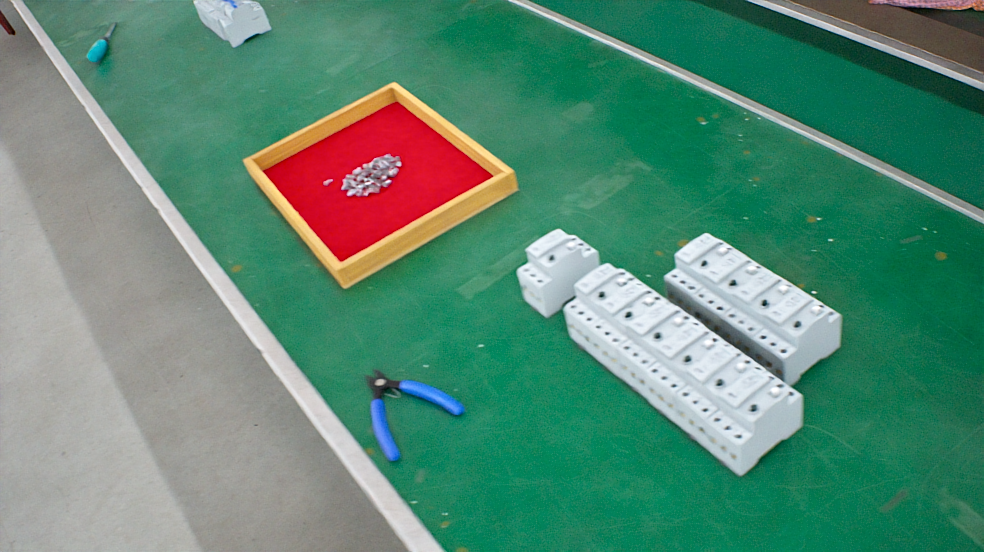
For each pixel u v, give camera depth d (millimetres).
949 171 1071
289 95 1549
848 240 1025
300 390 1036
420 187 1261
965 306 920
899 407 851
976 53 1212
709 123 1240
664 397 886
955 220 1011
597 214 1151
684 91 1308
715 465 852
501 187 1202
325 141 1402
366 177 1307
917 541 751
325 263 1174
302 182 1333
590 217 1149
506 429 936
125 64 1805
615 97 1333
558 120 1320
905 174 1075
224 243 1277
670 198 1143
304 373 1056
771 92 1263
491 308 1069
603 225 1133
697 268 957
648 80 1348
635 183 1179
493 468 904
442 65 1510
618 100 1326
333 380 1039
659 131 1250
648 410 915
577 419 926
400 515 885
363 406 1000
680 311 938
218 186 1389
